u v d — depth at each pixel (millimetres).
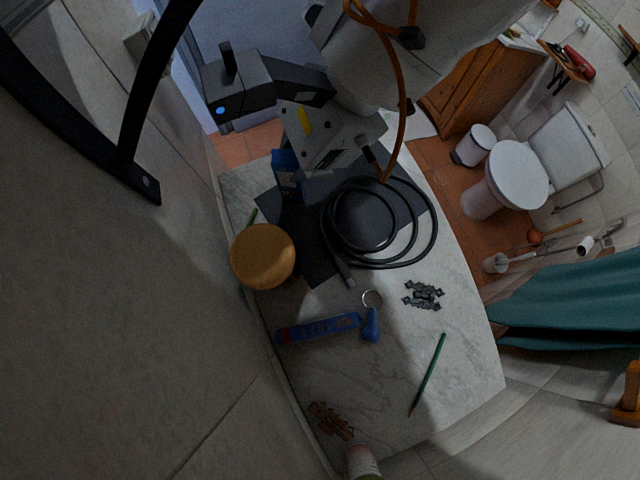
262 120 1375
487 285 1163
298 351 319
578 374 221
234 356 189
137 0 419
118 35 107
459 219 1282
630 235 408
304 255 350
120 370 67
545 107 856
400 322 330
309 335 289
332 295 338
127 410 59
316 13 140
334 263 348
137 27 118
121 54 116
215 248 257
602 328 192
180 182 212
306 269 345
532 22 591
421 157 1370
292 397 294
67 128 61
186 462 70
